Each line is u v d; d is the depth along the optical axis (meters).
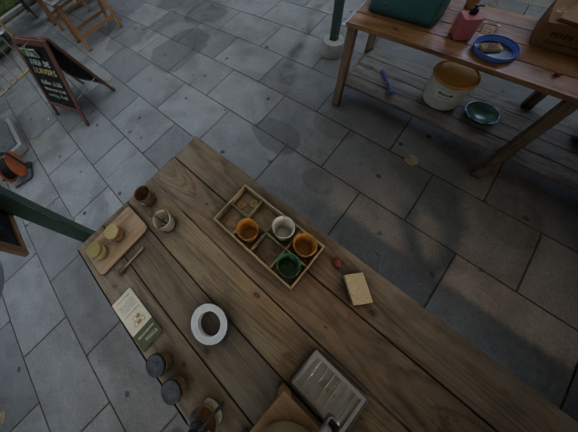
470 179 1.583
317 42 2.595
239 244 1.000
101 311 1.730
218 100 2.504
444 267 1.382
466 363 0.650
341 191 1.773
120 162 2.398
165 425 1.312
